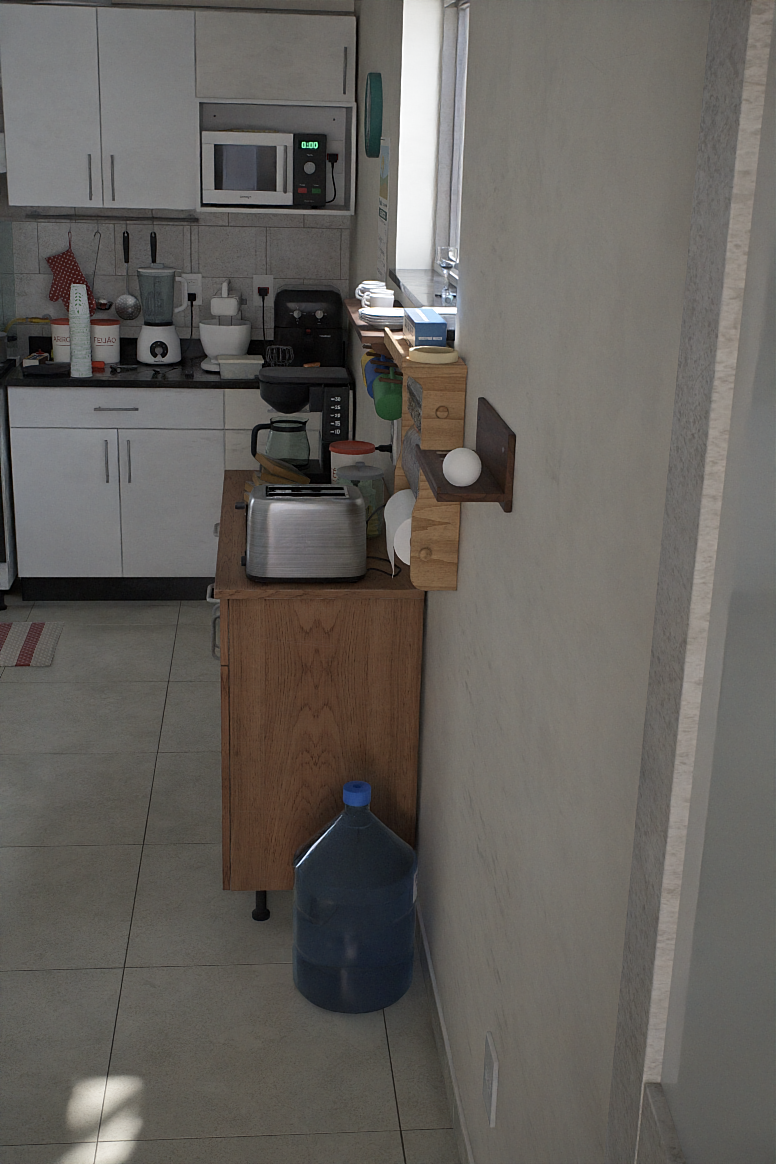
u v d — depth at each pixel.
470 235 2.499
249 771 3.190
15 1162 2.552
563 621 1.749
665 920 0.976
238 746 3.168
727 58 0.840
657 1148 0.970
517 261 2.052
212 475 5.351
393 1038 2.930
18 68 5.062
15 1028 2.927
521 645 2.026
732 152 0.825
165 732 4.366
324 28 5.112
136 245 5.612
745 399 0.833
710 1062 0.881
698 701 0.924
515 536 2.071
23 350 5.701
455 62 3.651
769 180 0.794
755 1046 0.787
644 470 1.384
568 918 1.724
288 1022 2.972
